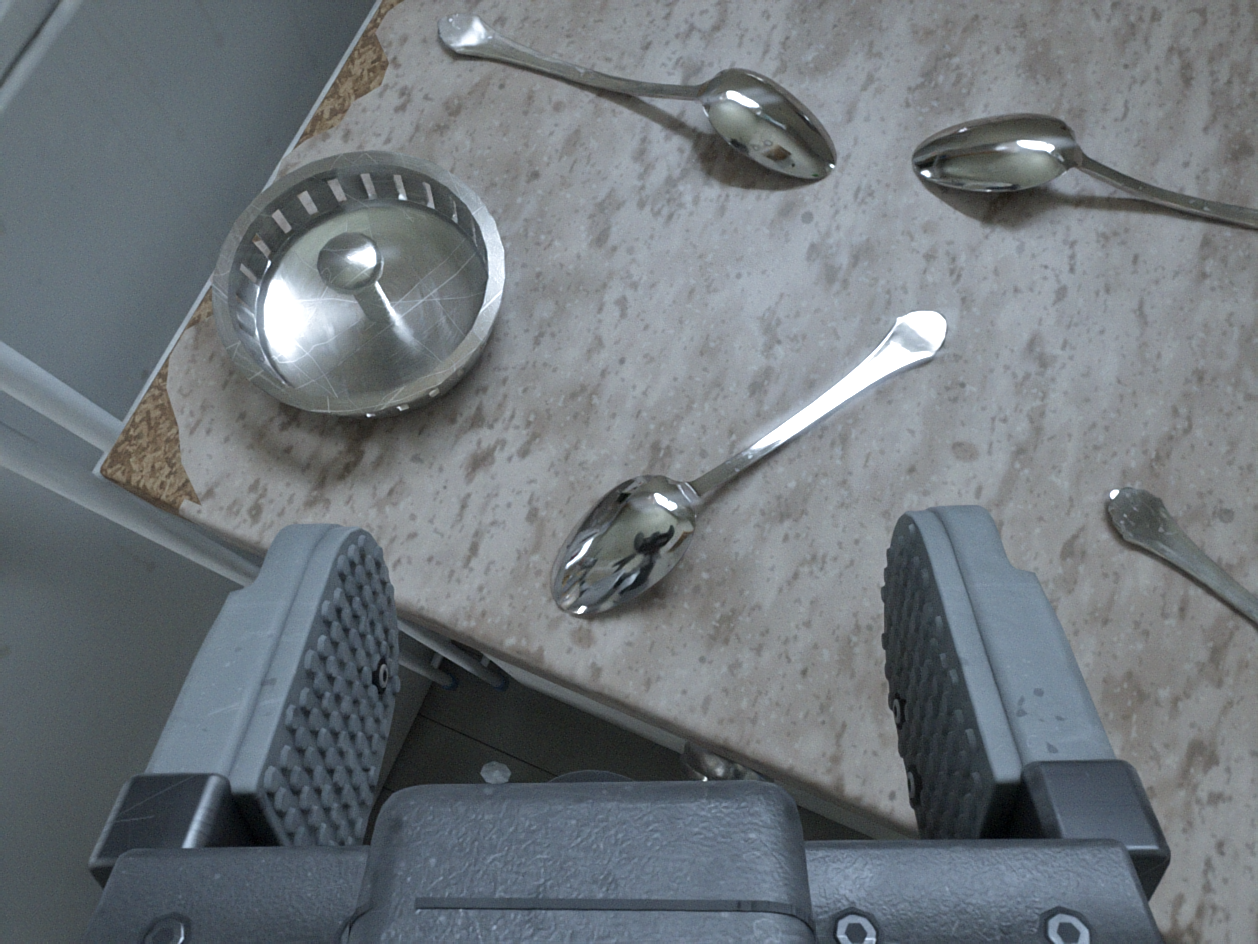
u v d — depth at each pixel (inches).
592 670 10.72
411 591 11.06
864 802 10.24
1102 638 10.63
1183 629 10.63
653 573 10.51
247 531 11.35
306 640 4.99
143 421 11.86
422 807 2.93
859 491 11.22
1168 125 12.52
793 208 12.36
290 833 4.72
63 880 21.64
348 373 11.76
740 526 11.15
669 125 12.80
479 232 11.53
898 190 12.39
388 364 11.78
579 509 11.28
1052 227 12.15
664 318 11.97
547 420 11.62
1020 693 4.44
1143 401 11.42
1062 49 12.93
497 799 2.95
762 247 12.21
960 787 4.64
